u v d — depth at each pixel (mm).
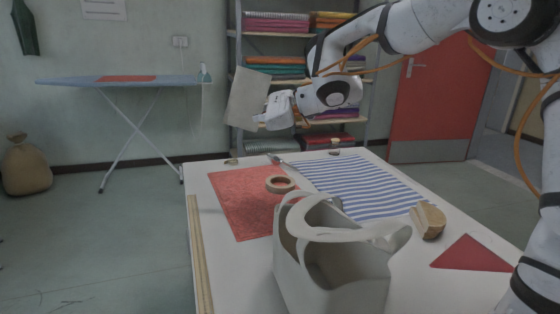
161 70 2747
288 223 536
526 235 2231
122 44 2580
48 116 2599
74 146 2746
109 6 2454
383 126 3755
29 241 1950
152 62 2701
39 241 1953
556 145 499
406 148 3242
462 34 2889
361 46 680
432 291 741
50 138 2663
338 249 721
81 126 2705
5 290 1599
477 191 2821
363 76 2928
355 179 1270
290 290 607
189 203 1049
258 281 747
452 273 799
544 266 543
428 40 619
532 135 4182
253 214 1001
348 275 684
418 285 757
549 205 466
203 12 2686
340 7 3055
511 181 3044
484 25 491
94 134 2762
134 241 1992
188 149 3086
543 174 518
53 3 2341
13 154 2336
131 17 2532
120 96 2718
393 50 676
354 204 1090
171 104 2879
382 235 450
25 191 2387
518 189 2893
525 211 2536
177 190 2610
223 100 3020
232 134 3176
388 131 3808
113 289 1634
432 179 3011
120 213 2269
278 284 729
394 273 791
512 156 3673
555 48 483
